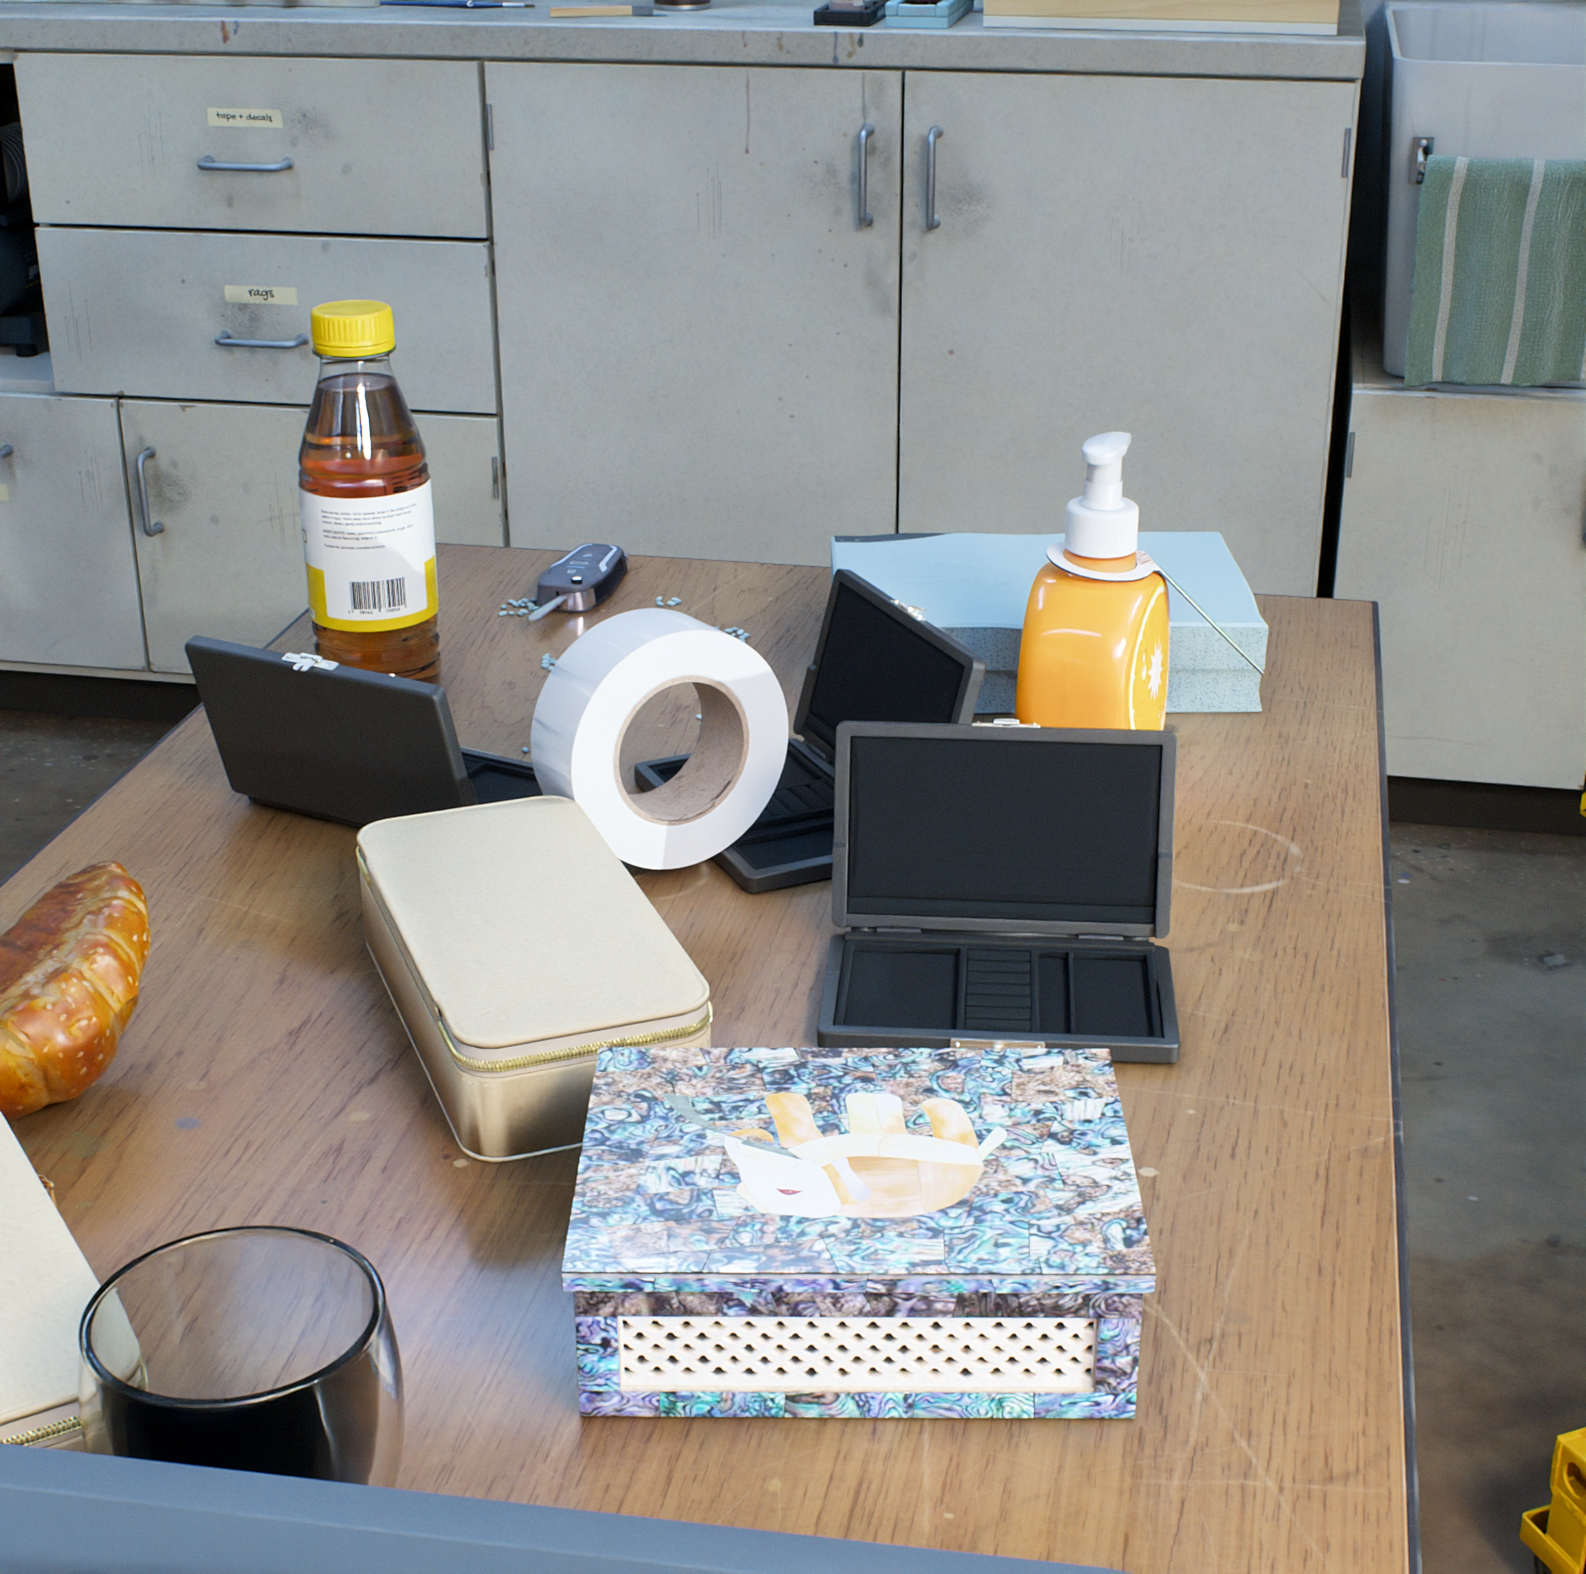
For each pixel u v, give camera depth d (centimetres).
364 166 275.7
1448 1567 174.3
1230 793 117.0
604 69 265.7
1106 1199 75.4
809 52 260.3
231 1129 90.0
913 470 277.2
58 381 294.4
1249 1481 71.9
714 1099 80.9
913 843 101.4
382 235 325.5
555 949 92.0
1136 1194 75.6
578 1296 72.8
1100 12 256.4
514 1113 87.1
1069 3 256.6
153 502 298.5
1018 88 257.6
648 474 284.0
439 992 89.0
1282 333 262.5
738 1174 76.8
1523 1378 193.9
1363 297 302.6
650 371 278.8
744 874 107.2
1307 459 267.5
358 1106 91.4
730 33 261.1
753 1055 83.5
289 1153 88.5
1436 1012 248.0
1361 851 111.0
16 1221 75.6
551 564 148.4
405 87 271.0
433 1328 78.9
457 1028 86.7
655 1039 87.9
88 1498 59.7
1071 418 271.1
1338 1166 87.3
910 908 101.8
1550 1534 166.9
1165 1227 83.9
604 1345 73.6
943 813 101.1
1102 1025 95.7
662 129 267.1
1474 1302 203.2
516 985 89.4
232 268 283.9
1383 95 291.7
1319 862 110.0
